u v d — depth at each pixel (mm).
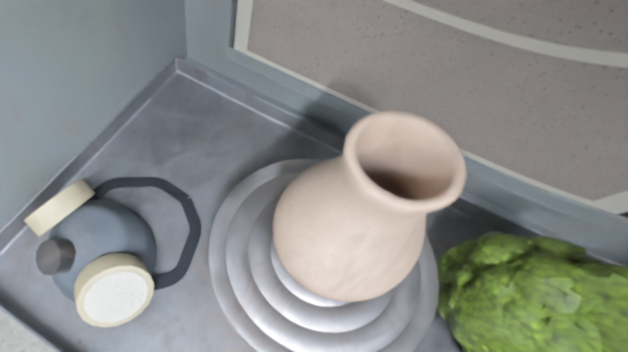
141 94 516
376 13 349
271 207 354
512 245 334
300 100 521
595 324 294
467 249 370
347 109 448
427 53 352
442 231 458
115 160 489
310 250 243
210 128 519
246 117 530
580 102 324
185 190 472
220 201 467
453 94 368
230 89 532
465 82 353
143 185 468
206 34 524
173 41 526
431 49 347
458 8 312
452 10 315
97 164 486
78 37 372
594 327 294
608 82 309
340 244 227
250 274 324
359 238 219
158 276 411
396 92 401
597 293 294
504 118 360
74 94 407
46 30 336
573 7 285
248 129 521
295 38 418
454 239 454
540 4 289
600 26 288
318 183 237
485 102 358
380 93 412
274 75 470
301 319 308
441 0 314
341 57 405
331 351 297
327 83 441
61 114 405
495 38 314
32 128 380
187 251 430
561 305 297
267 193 361
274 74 469
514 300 313
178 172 484
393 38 358
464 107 373
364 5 350
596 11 283
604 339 292
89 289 345
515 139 371
